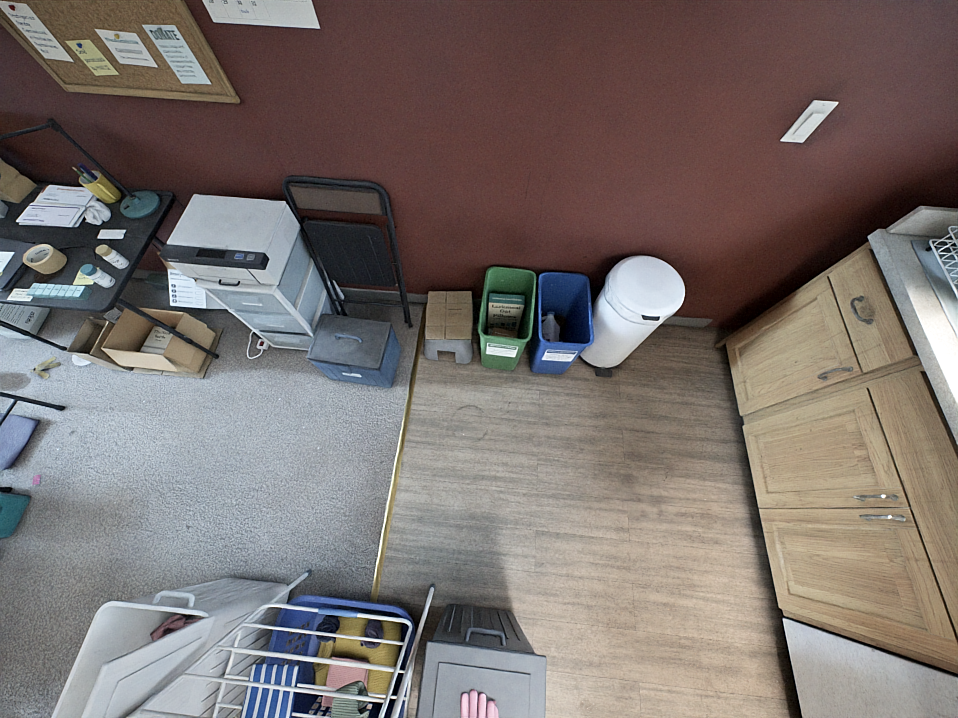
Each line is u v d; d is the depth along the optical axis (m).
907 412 1.063
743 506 1.688
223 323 2.067
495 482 1.726
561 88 1.004
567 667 1.445
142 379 1.929
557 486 1.720
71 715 0.997
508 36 0.907
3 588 1.545
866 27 0.824
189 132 1.248
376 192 1.380
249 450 1.782
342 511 1.673
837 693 1.189
